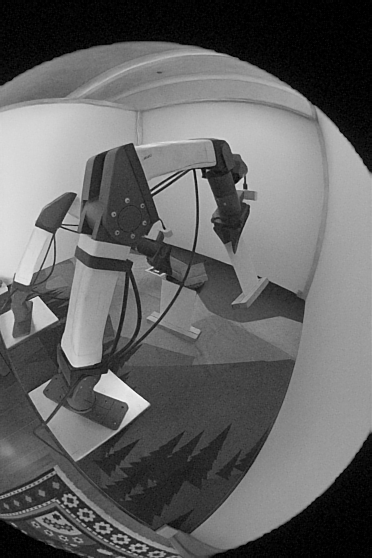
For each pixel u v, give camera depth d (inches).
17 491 19.65
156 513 7.68
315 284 23.67
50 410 14.60
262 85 18.14
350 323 6.62
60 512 18.76
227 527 3.58
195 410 15.79
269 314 27.09
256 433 12.82
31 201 31.28
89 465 11.20
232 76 22.08
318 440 4.18
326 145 10.74
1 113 13.26
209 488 9.26
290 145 18.98
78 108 25.21
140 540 14.29
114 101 59.43
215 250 43.09
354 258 7.44
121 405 15.42
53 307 28.41
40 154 27.01
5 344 20.73
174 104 28.54
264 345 21.90
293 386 14.38
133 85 44.93
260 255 35.73
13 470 25.11
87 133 31.20
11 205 28.36
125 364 20.37
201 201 39.83
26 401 44.08
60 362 13.23
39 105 18.49
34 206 32.32
